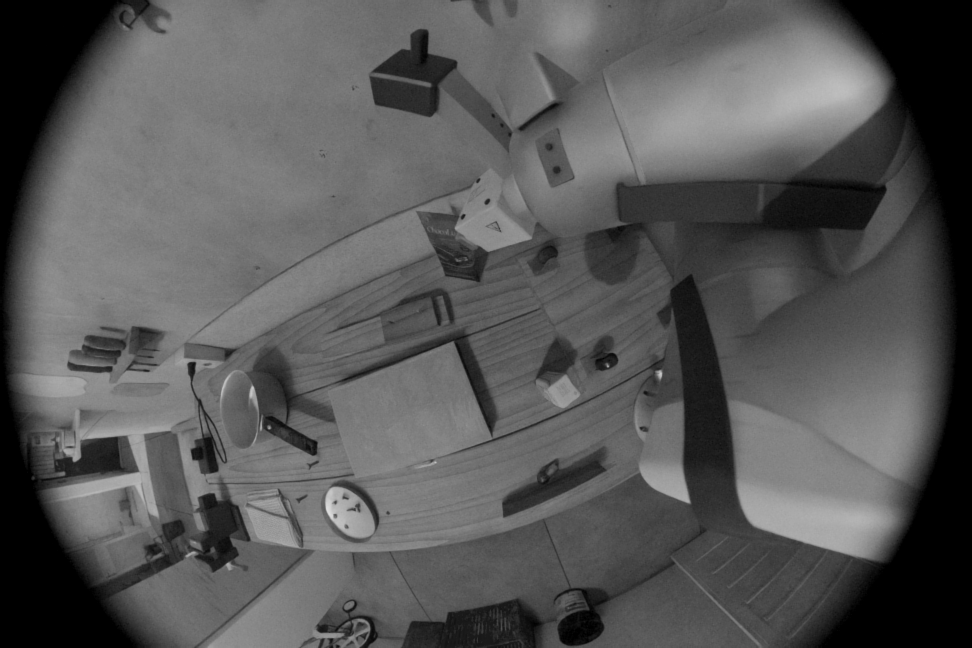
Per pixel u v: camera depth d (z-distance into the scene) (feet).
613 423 1.122
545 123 0.308
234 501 1.058
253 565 1.408
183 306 0.694
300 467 1.159
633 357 1.156
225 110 0.259
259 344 1.432
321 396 1.289
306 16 0.185
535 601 2.641
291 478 1.135
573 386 0.898
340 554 2.786
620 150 0.239
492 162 0.450
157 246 0.383
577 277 1.309
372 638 1.932
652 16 0.280
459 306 1.378
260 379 1.157
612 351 1.177
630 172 0.253
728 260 0.208
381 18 0.260
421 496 1.091
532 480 1.079
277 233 0.736
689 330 0.234
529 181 0.379
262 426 1.003
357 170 0.674
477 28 0.346
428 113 0.327
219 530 0.782
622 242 1.351
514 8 0.300
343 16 0.222
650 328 1.189
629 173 0.255
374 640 2.094
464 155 0.794
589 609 2.055
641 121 0.194
